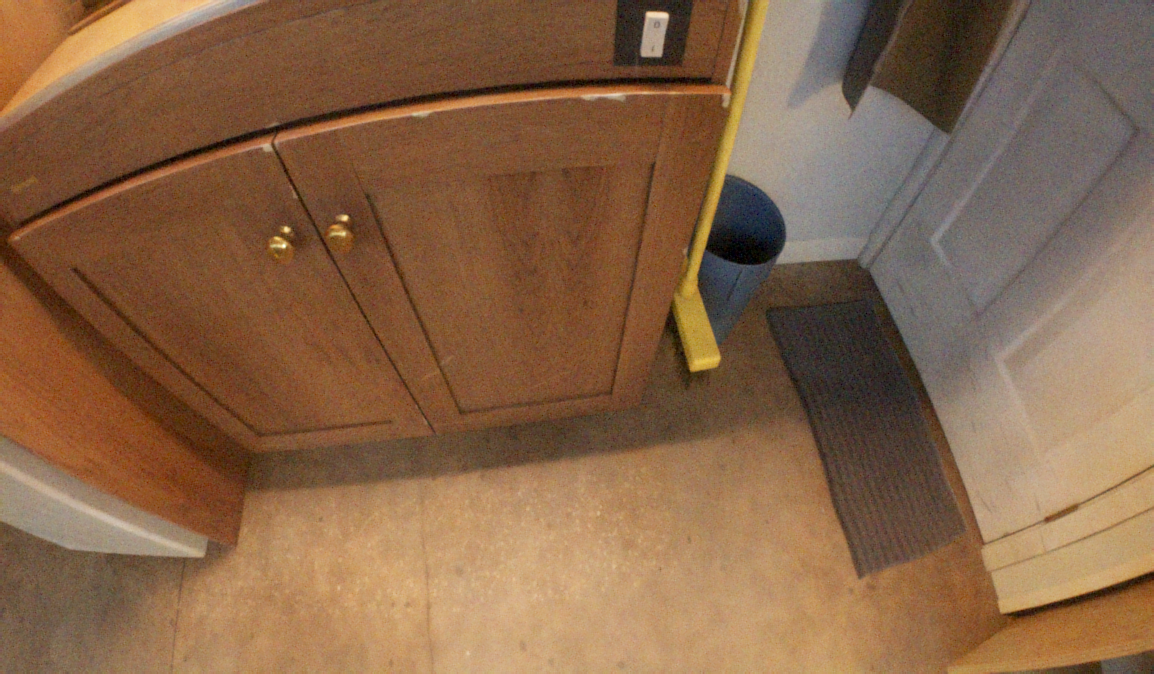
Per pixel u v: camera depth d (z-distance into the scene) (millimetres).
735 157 898
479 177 417
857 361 1040
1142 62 330
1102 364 500
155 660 664
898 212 1026
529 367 721
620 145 401
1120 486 452
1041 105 567
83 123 269
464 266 512
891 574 788
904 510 849
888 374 1018
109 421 510
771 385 1010
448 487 888
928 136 873
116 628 678
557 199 454
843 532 835
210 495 742
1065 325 582
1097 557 488
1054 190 572
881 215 1093
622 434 950
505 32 321
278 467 894
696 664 730
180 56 266
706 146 412
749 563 816
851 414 968
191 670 669
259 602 753
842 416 965
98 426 486
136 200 333
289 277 464
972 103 734
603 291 589
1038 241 631
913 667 692
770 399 992
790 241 1129
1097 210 481
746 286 843
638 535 846
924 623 731
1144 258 397
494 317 600
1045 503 627
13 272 341
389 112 347
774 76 749
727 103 375
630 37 334
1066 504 574
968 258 824
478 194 433
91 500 485
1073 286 554
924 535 815
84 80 243
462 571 809
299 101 329
